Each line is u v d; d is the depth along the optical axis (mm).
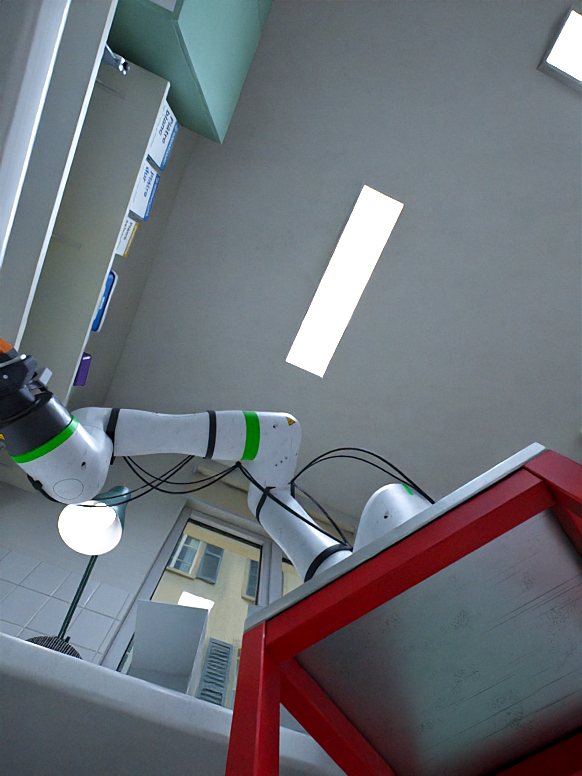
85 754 403
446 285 2117
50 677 387
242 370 2220
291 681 298
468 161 1976
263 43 1852
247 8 1170
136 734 397
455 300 2136
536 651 324
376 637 320
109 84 1078
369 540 478
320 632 287
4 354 462
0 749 400
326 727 308
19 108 274
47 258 1188
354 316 2153
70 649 469
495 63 1877
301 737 437
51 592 1069
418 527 297
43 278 1201
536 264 2094
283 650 290
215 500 1884
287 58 1867
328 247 2068
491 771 355
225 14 1051
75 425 553
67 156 828
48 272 1197
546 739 347
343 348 2194
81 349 1253
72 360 1261
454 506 292
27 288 891
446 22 1837
